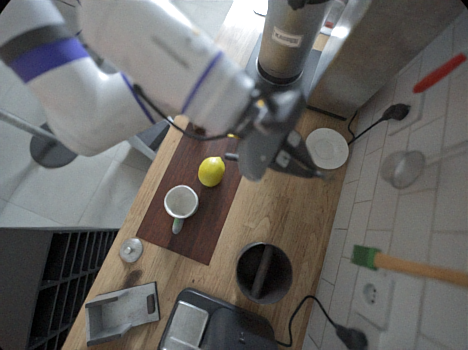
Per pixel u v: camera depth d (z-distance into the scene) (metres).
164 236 0.580
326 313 0.435
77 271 1.043
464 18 0.379
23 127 1.304
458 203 0.282
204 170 0.558
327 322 0.466
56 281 0.905
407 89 0.489
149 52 0.206
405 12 0.354
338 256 0.520
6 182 1.515
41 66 0.250
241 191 0.618
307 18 0.466
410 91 0.475
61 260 0.935
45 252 0.840
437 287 0.270
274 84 0.686
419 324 0.275
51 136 1.501
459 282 0.198
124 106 0.309
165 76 0.219
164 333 0.494
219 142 0.653
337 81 0.539
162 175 0.624
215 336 0.390
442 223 0.294
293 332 0.531
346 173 0.637
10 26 0.222
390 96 0.551
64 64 0.262
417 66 0.483
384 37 0.403
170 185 0.616
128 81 0.306
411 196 0.365
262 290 0.506
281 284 0.482
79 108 0.287
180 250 0.572
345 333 0.346
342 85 0.545
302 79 0.694
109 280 0.550
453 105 0.347
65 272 0.979
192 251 0.572
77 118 0.293
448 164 0.318
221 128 0.257
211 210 0.601
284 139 0.306
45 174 1.537
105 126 0.311
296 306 0.546
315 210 0.609
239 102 0.239
